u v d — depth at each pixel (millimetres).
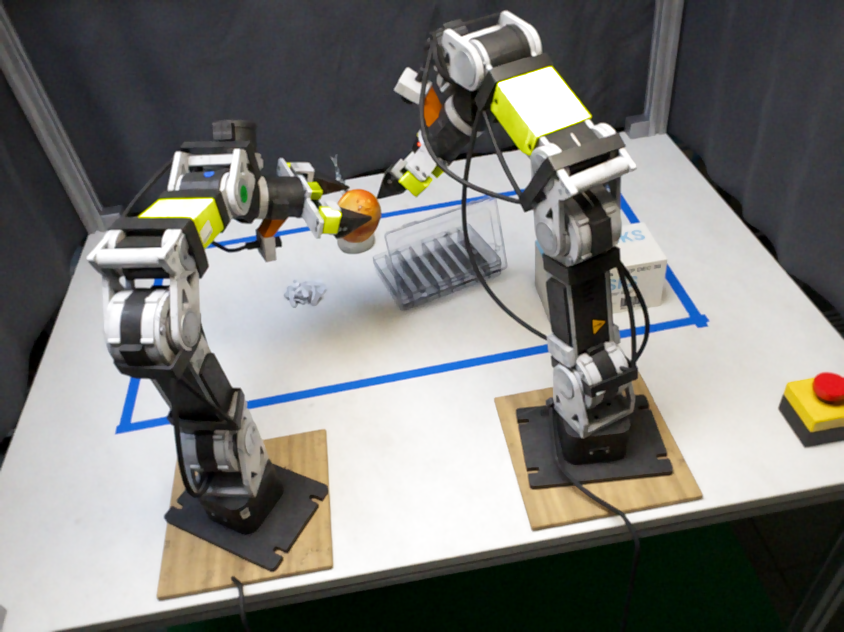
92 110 1349
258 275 1293
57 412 1091
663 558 1466
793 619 1214
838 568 1046
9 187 1190
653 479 871
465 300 1175
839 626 1544
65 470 1003
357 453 966
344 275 1263
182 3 1243
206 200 743
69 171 1367
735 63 1195
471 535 854
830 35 952
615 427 855
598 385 798
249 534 869
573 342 794
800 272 1111
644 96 1493
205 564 856
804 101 1038
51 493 976
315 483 914
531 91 703
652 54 1401
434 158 766
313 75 1356
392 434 983
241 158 801
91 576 873
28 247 1224
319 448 968
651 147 1463
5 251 1162
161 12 1245
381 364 1087
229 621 1474
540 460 900
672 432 931
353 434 991
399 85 814
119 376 1135
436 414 1001
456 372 1056
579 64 1420
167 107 1360
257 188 874
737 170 1271
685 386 986
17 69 1228
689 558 1460
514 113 698
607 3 1348
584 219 694
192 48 1295
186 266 672
